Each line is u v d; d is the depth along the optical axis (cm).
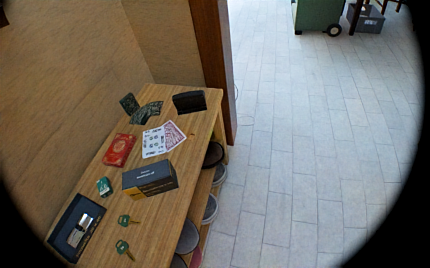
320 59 134.5
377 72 115.5
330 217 66.3
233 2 244.6
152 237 35.0
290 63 136.8
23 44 34.0
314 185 76.3
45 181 39.7
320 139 90.9
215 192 75.0
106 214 39.4
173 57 69.0
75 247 33.3
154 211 38.7
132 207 39.9
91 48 50.6
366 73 116.7
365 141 84.9
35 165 37.5
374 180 71.4
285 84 122.4
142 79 73.5
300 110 105.7
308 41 153.4
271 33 171.8
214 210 65.8
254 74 134.6
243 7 226.9
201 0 50.7
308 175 79.9
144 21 61.8
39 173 38.3
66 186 45.1
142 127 56.3
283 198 75.2
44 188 39.3
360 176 74.3
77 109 47.9
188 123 54.5
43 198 38.9
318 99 108.9
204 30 56.7
